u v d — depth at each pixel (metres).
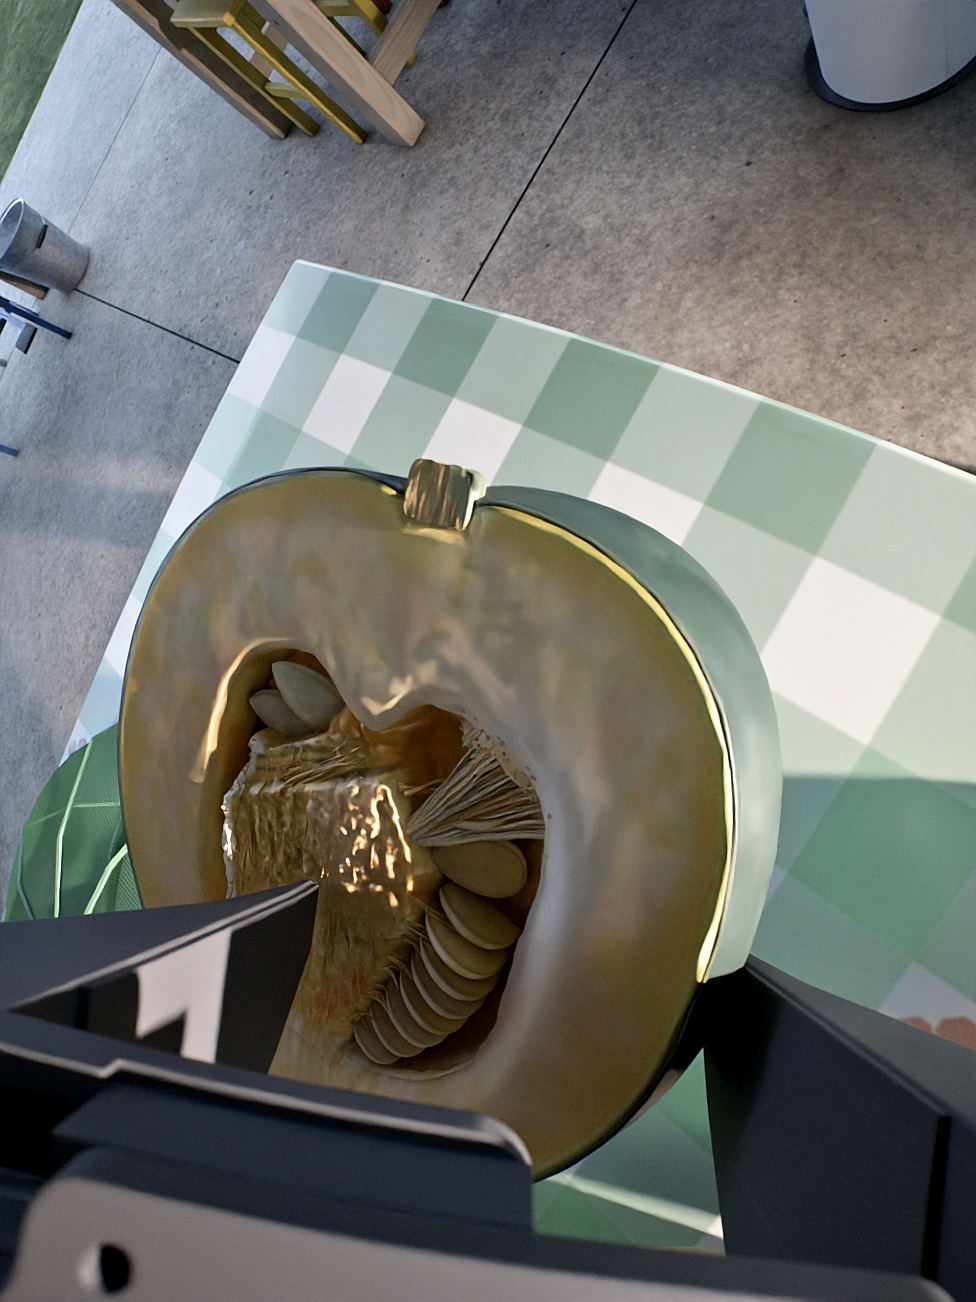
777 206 1.177
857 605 0.321
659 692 0.097
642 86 1.372
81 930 0.077
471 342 0.467
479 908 0.121
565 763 0.105
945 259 1.017
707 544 0.363
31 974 0.061
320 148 1.929
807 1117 0.080
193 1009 0.083
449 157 1.633
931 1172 0.058
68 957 0.067
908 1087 0.064
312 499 0.125
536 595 0.105
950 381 0.992
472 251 1.534
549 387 0.429
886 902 0.294
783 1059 0.089
